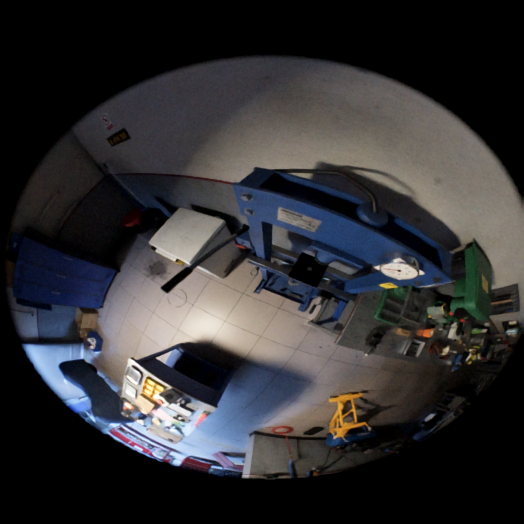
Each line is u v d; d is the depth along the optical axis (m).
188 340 1.548
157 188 1.103
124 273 1.806
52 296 0.614
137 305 1.661
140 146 0.488
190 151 0.534
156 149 0.528
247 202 0.351
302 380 1.392
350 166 0.386
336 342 0.778
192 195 1.050
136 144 0.462
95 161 0.652
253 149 0.457
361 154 0.315
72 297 0.971
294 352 1.527
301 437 0.893
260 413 1.183
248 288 1.767
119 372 1.231
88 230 1.235
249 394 1.315
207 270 1.291
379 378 1.323
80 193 0.788
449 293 0.696
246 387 1.355
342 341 0.772
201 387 0.858
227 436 0.897
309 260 0.844
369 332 0.779
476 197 0.146
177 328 1.592
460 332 0.628
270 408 1.224
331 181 0.498
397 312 0.784
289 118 0.262
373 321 0.806
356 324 0.804
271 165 0.528
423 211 0.381
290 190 0.358
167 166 0.709
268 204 0.327
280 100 0.185
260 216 0.397
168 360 1.297
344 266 1.236
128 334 1.508
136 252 1.917
